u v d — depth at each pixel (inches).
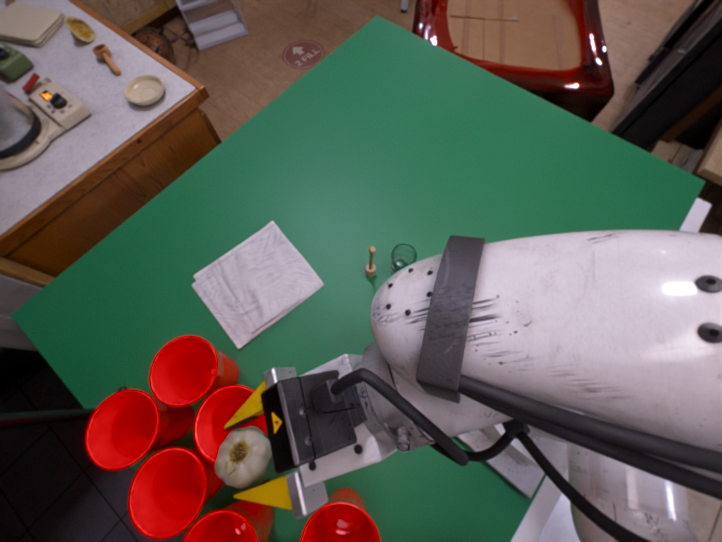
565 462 17.12
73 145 29.62
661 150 56.85
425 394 7.31
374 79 32.77
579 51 55.33
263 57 85.04
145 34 76.33
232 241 26.37
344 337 23.33
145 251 26.21
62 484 50.42
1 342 28.53
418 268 6.93
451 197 27.45
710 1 60.26
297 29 88.86
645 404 4.02
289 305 23.94
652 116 58.75
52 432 53.16
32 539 47.92
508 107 31.01
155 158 33.38
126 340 23.59
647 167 28.14
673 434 4.10
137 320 24.12
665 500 9.67
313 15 90.91
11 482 50.67
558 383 4.51
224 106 78.94
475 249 6.10
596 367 4.20
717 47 47.52
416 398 7.53
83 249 33.09
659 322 3.91
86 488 50.15
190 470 20.02
